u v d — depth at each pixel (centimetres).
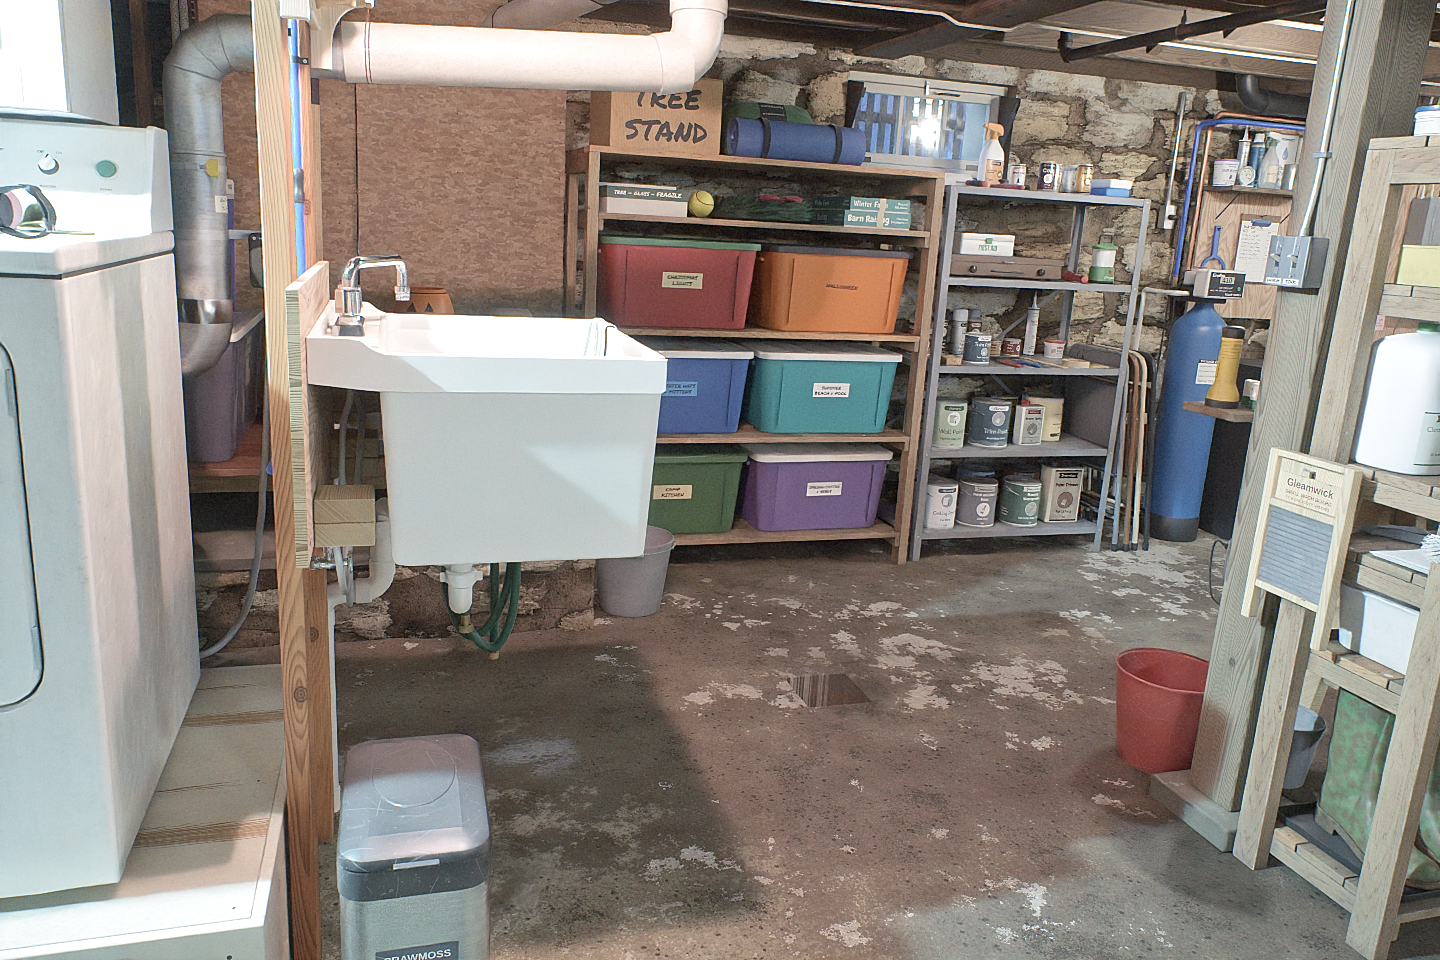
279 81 147.2
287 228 152.0
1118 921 213.1
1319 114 218.2
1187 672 286.2
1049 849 236.8
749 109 395.9
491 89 374.9
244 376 328.3
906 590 402.3
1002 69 451.5
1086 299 490.3
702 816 241.8
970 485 447.5
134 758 160.1
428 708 285.8
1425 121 195.1
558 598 342.4
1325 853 223.6
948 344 477.0
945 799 255.2
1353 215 214.1
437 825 146.8
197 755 189.0
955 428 433.4
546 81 218.8
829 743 279.5
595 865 221.3
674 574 405.0
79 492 135.7
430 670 309.2
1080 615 386.4
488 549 170.7
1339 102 213.5
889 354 417.9
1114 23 363.1
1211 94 484.0
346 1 182.4
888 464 481.8
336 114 362.3
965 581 416.8
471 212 382.9
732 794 251.8
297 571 164.0
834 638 351.2
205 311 208.7
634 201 371.0
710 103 372.1
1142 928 211.3
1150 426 457.9
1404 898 206.7
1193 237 486.8
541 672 312.2
